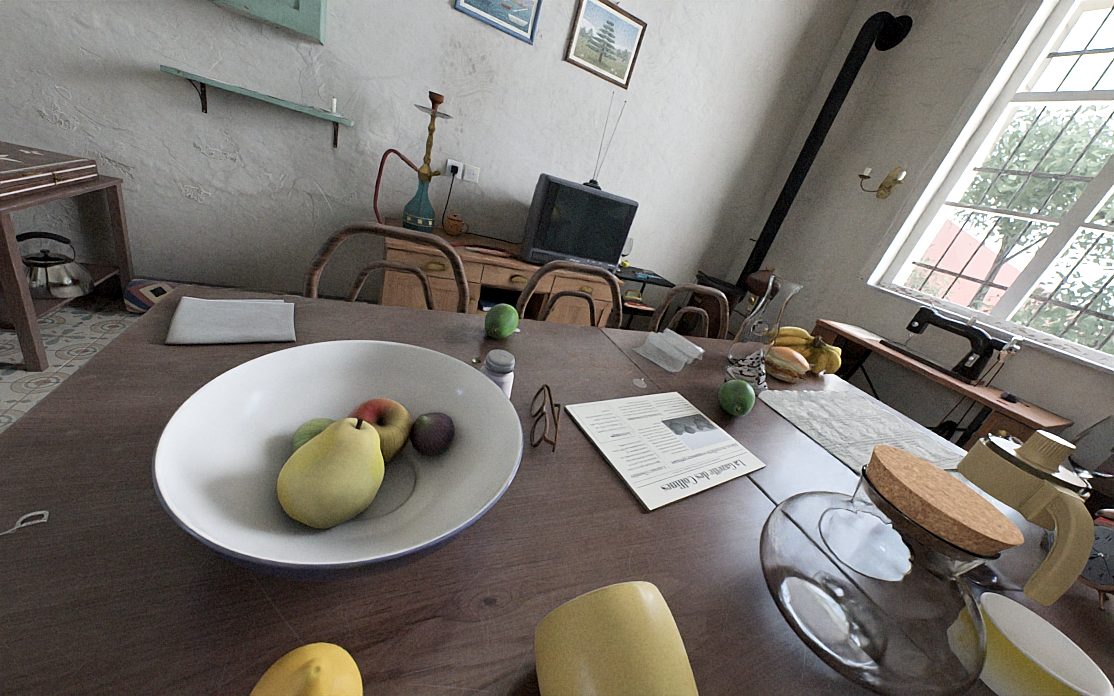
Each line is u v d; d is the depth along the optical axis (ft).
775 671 1.124
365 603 0.983
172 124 5.159
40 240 5.181
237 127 5.421
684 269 9.970
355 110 5.845
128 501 1.039
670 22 7.024
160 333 1.675
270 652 0.848
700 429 2.230
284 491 0.996
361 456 1.072
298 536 0.995
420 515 1.164
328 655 0.697
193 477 0.948
